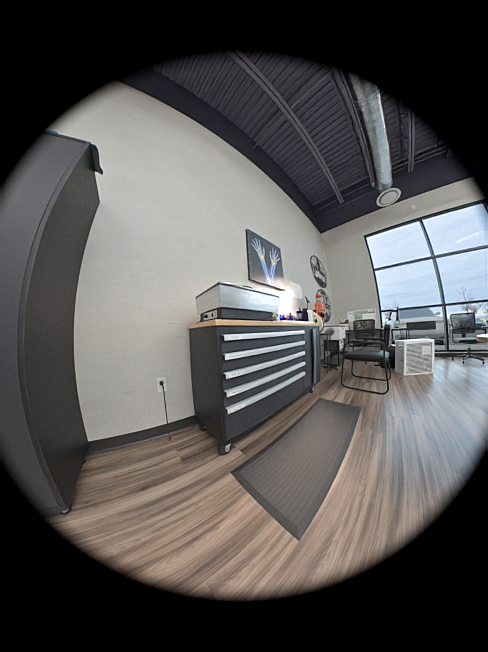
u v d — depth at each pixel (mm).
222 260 1370
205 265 1243
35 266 270
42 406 283
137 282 875
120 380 762
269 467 613
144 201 880
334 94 980
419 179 1602
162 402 920
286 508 374
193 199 1177
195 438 884
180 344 1057
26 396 225
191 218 1162
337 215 3534
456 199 1134
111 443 647
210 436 915
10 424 169
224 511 383
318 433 839
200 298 928
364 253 3086
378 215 2620
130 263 842
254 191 1860
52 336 400
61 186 277
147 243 917
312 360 1426
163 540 239
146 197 888
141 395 835
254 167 1971
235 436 720
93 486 364
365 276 3131
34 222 239
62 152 238
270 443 819
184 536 268
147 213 904
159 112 837
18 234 208
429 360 1309
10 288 210
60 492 209
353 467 505
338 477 475
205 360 813
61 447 317
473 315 1195
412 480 305
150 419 846
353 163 2291
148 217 912
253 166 1955
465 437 322
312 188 3383
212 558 204
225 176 1482
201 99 1238
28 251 241
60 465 272
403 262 2351
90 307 677
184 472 582
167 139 951
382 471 419
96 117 468
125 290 822
